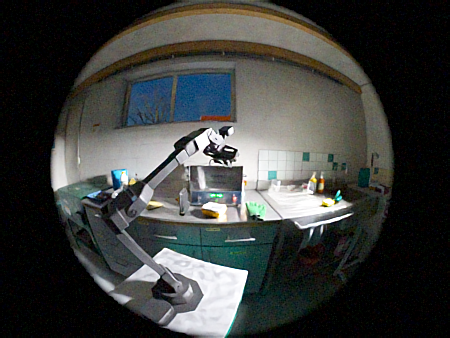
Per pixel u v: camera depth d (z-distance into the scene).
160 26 0.676
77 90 0.980
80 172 1.220
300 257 0.960
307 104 1.199
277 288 0.853
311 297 0.595
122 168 1.235
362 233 0.781
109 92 1.116
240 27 0.810
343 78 1.077
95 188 1.003
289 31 0.724
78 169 1.213
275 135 1.234
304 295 0.659
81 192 0.802
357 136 1.251
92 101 1.109
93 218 0.679
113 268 0.747
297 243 0.963
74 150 1.176
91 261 0.737
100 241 0.705
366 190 0.932
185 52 1.081
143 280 0.368
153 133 1.204
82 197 0.708
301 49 0.960
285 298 0.701
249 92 1.179
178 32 0.839
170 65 1.124
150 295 0.297
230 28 0.835
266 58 1.092
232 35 0.948
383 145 0.868
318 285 0.712
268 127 1.223
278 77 1.160
